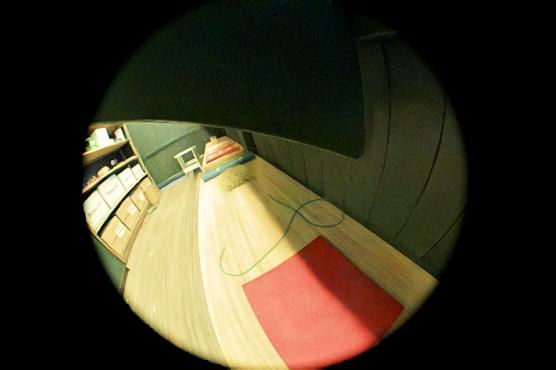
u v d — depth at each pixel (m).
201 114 0.072
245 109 0.086
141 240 0.902
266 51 0.071
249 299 0.183
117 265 0.417
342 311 0.127
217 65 0.062
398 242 0.206
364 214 0.296
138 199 1.315
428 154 0.108
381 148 0.190
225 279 0.230
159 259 0.691
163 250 0.776
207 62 0.058
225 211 0.444
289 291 0.187
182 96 0.060
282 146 0.561
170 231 0.979
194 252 0.747
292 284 0.198
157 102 0.053
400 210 0.189
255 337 0.115
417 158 0.129
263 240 0.310
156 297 0.400
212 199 0.532
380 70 0.116
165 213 1.283
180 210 1.263
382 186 0.218
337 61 0.101
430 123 0.088
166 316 0.305
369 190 0.256
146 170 1.776
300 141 0.121
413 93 0.092
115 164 1.060
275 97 0.092
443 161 0.086
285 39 0.071
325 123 0.127
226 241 0.328
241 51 0.064
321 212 0.341
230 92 0.075
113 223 0.658
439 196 0.102
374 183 0.236
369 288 0.142
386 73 0.111
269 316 0.149
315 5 0.055
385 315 0.085
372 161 0.221
